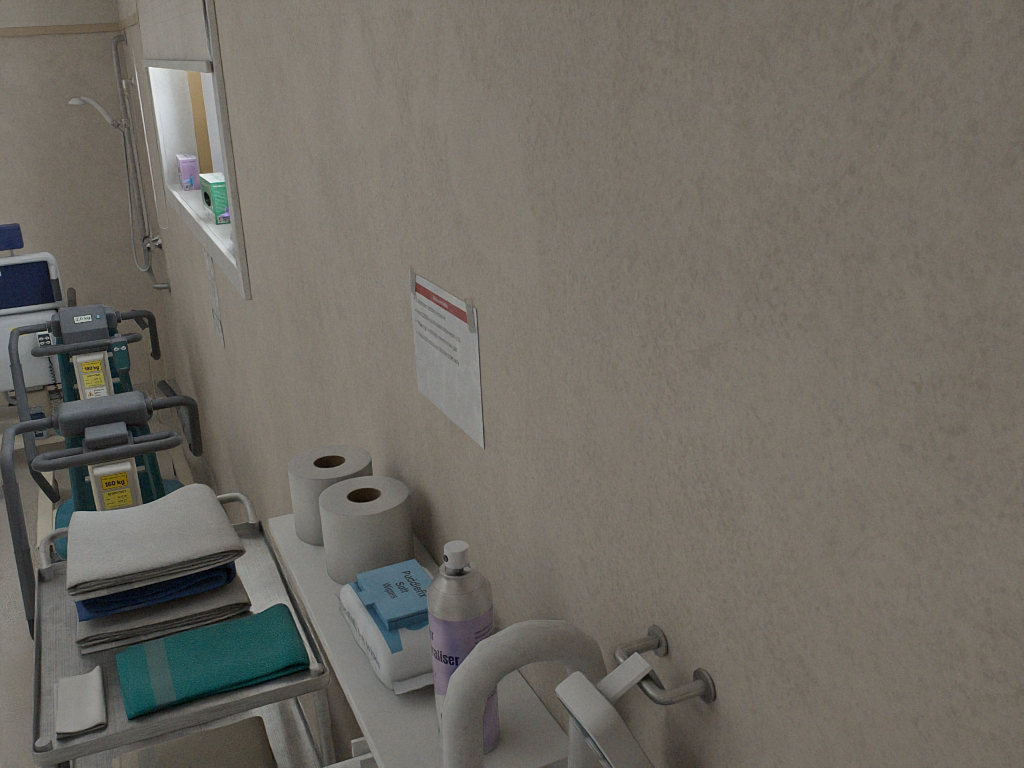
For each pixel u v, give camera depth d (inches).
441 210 39.48
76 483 116.26
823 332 19.72
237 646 71.71
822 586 21.12
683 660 27.38
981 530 16.82
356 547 46.18
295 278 70.74
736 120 21.11
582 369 30.14
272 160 71.27
